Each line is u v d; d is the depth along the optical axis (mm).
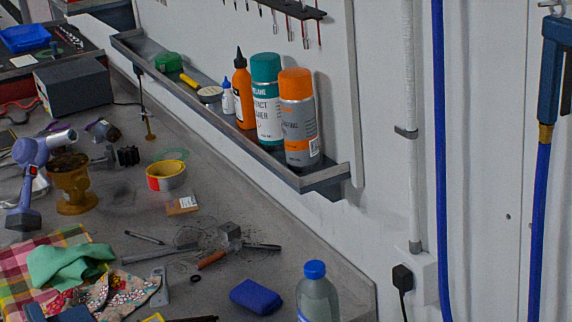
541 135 996
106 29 3049
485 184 1199
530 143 1082
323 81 1532
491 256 1238
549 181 1070
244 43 1827
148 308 1718
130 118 2718
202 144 2334
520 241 1167
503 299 1242
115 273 1793
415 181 1336
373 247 1586
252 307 1649
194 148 2416
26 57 3192
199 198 2149
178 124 2495
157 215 2086
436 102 1166
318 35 1496
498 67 1096
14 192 2281
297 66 1614
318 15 1428
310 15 1433
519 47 1048
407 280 1394
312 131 1526
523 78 1058
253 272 1803
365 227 1592
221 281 1783
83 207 2138
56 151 2459
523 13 1023
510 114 1102
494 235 1215
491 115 1139
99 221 2087
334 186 1586
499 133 1135
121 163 2377
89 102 2809
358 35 1403
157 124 2647
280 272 1793
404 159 1385
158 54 2202
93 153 2484
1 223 2129
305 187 1500
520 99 1075
